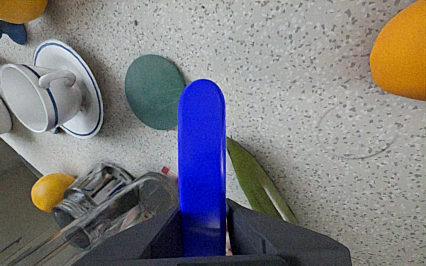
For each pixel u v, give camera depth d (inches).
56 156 14.77
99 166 11.58
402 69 3.76
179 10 6.70
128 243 2.30
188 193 3.74
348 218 7.19
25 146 16.36
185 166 3.66
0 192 50.60
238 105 7.19
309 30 5.45
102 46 8.71
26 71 7.67
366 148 6.04
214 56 6.83
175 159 9.67
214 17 6.33
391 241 6.88
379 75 4.28
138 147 10.46
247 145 7.70
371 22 4.88
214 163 3.58
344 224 7.35
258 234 2.43
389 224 6.67
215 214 3.77
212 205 3.73
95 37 8.67
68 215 11.41
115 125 10.51
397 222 6.54
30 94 9.74
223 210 3.76
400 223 6.51
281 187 7.83
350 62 5.36
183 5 6.58
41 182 13.03
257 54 6.24
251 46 6.22
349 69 5.43
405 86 3.91
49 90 8.01
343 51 5.33
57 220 10.88
